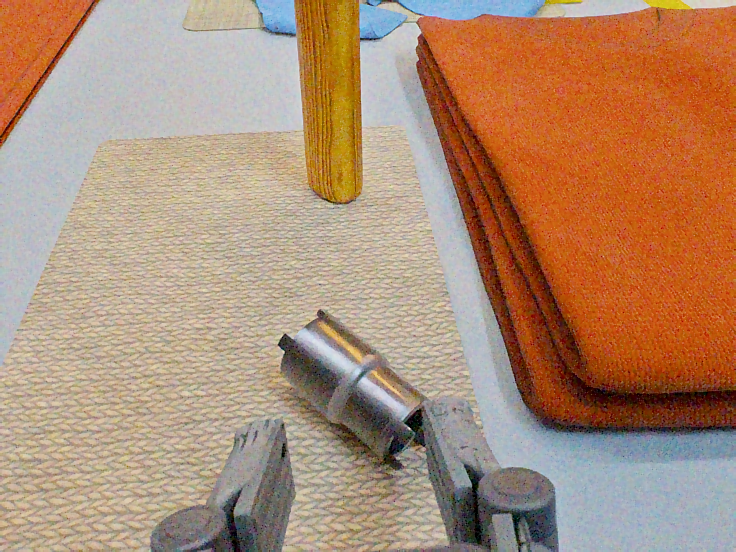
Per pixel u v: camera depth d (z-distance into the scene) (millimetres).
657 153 280
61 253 272
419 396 185
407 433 175
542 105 310
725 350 190
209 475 193
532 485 104
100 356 229
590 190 255
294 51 439
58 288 256
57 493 189
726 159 285
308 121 271
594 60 347
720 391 203
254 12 493
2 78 400
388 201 300
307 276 261
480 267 265
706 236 237
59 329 239
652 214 246
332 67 242
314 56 242
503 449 204
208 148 336
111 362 227
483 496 104
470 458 118
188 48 444
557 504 190
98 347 232
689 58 349
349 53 239
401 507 186
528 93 320
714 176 268
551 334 214
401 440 175
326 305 248
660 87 331
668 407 199
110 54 438
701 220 243
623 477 196
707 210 248
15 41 446
